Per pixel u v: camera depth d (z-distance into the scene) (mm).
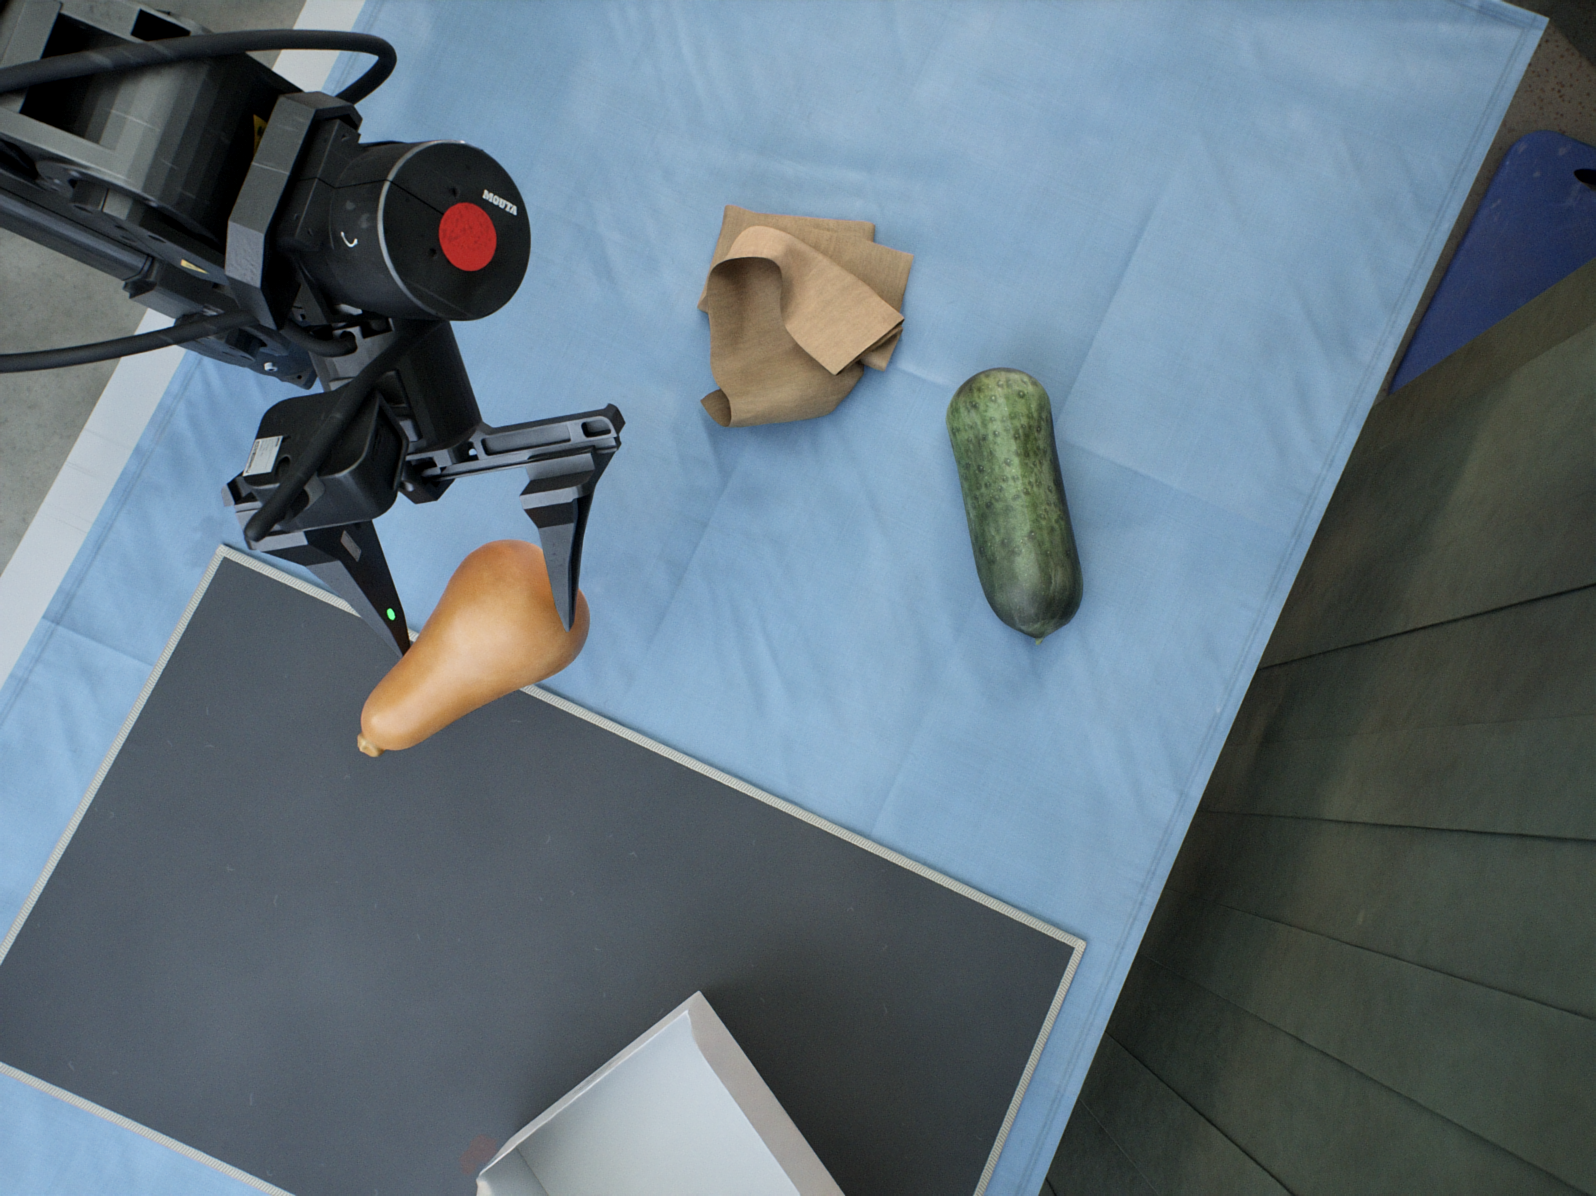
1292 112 814
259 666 778
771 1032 752
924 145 814
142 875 765
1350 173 810
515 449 612
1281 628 1027
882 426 795
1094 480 790
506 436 611
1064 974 754
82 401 1614
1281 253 805
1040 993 753
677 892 761
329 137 517
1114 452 792
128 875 765
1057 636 780
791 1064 750
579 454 599
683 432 795
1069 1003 756
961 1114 746
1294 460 790
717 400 781
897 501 790
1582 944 503
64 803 774
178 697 776
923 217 809
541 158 815
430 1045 753
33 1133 754
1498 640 671
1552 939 522
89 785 771
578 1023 754
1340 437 792
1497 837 591
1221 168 811
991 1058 750
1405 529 864
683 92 819
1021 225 808
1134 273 804
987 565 747
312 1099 750
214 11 1668
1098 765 771
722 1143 745
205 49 500
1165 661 778
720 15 825
